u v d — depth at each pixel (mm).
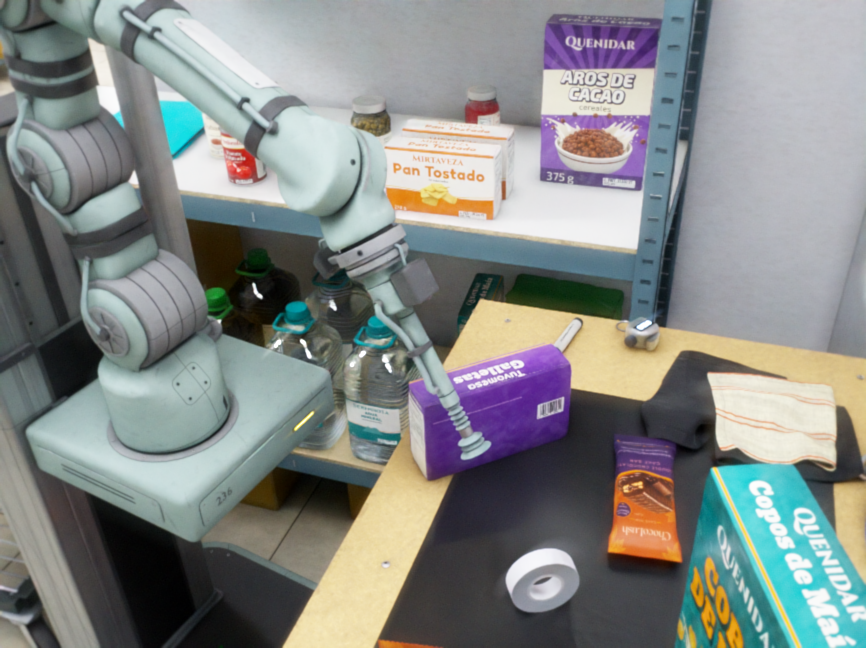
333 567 957
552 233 1453
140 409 1068
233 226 2242
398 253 798
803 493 629
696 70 1694
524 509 1019
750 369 1226
